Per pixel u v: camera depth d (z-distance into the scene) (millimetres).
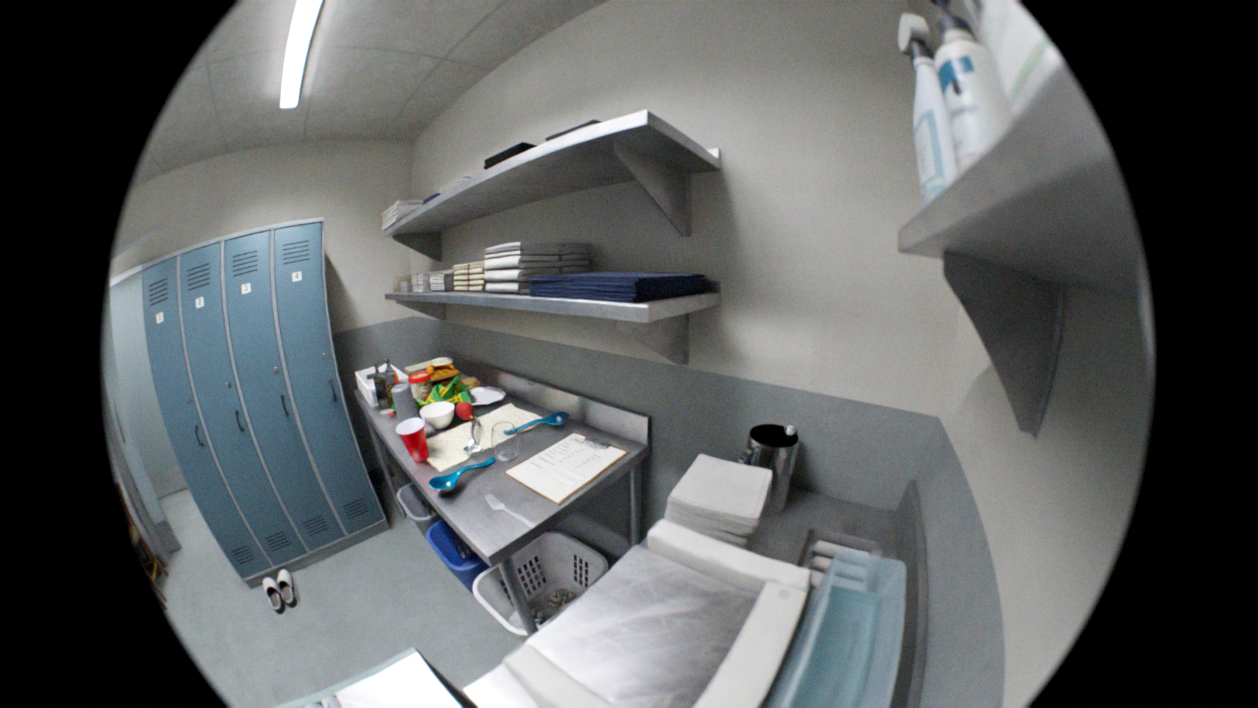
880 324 605
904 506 567
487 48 940
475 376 1633
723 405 891
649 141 557
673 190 751
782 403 789
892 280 567
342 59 606
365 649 752
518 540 652
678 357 897
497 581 1144
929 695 122
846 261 623
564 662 230
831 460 733
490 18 734
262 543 802
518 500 776
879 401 636
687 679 211
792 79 554
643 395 1045
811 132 580
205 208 592
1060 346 128
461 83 1191
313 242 1045
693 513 496
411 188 1861
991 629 101
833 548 530
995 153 54
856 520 631
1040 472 135
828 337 688
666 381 983
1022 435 192
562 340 1206
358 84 844
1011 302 177
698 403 936
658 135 523
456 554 1404
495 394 1434
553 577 1392
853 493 705
